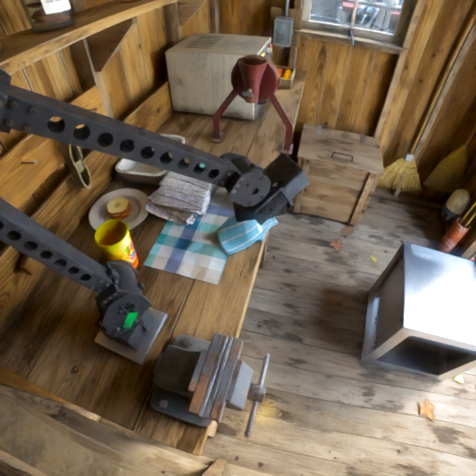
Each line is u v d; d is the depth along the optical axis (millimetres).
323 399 1257
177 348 524
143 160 333
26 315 628
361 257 1797
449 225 1922
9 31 514
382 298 1453
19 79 570
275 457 1096
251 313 1566
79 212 811
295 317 1547
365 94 1680
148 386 539
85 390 525
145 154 359
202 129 1154
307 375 1339
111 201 837
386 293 1413
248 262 737
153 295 676
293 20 1425
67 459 434
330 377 1326
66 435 461
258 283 1689
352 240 1888
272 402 1259
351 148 1698
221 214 843
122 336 530
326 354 1405
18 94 219
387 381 1290
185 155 360
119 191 889
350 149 1690
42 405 712
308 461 1078
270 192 495
